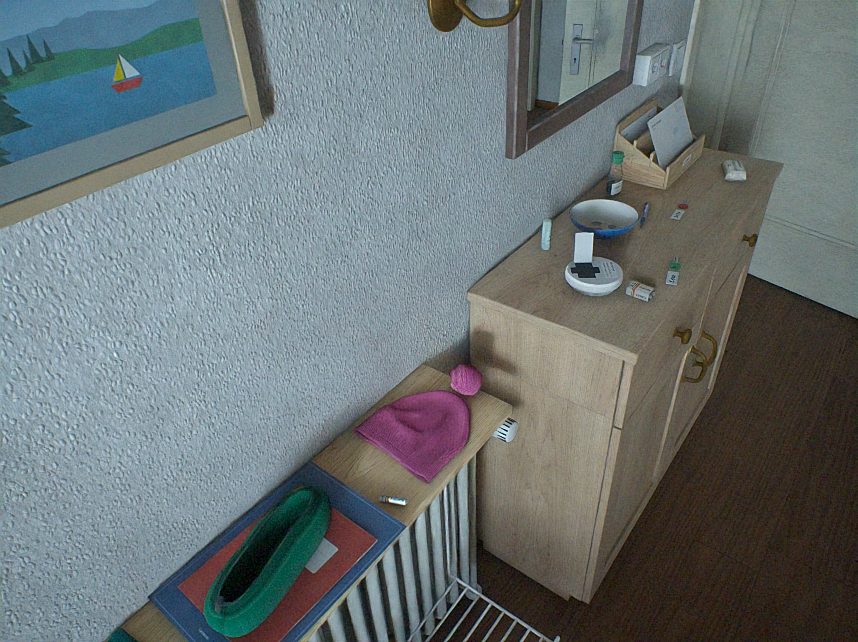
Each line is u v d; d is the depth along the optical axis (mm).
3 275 577
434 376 1202
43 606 730
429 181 1056
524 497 1509
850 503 1857
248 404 889
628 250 1347
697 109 2725
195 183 704
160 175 667
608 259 1252
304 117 797
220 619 764
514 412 1371
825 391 2233
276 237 826
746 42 2486
